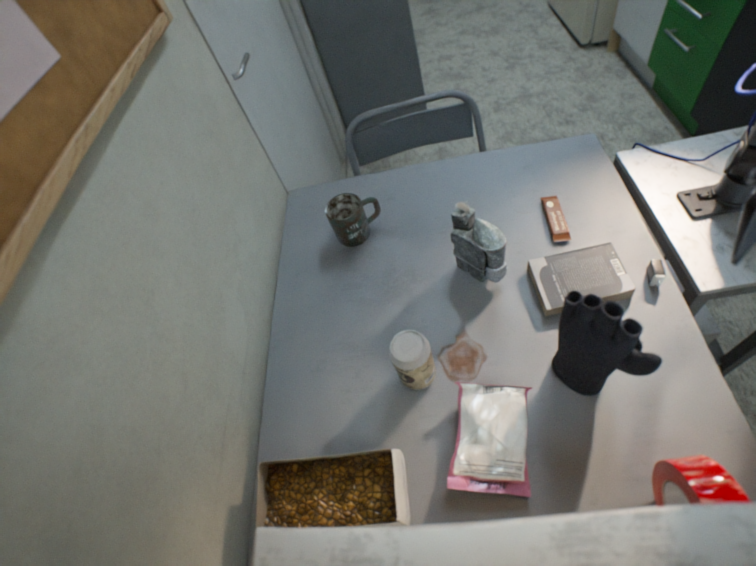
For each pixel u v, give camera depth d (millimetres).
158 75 653
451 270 842
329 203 912
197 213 725
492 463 591
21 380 367
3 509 332
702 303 718
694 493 428
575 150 931
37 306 396
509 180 933
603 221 806
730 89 1402
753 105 1317
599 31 2233
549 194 881
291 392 787
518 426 606
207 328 704
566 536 341
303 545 397
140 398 521
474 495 604
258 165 1022
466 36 2752
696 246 730
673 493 500
